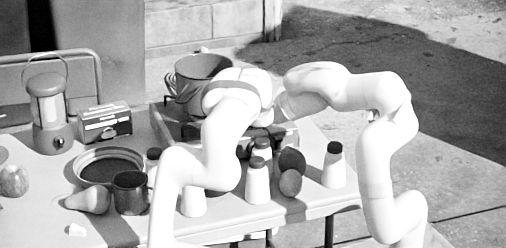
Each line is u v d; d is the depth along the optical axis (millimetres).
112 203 2080
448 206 3299
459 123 3861
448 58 4457
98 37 3753
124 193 1999
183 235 1993
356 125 3857
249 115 1802
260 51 4550
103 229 1988
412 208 1917
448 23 4862
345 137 3766
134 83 3928
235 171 1758
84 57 2650
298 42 4645
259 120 1994
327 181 2120
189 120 2210
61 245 1935
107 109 2331
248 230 2052
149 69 4379
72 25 3685
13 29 3609
